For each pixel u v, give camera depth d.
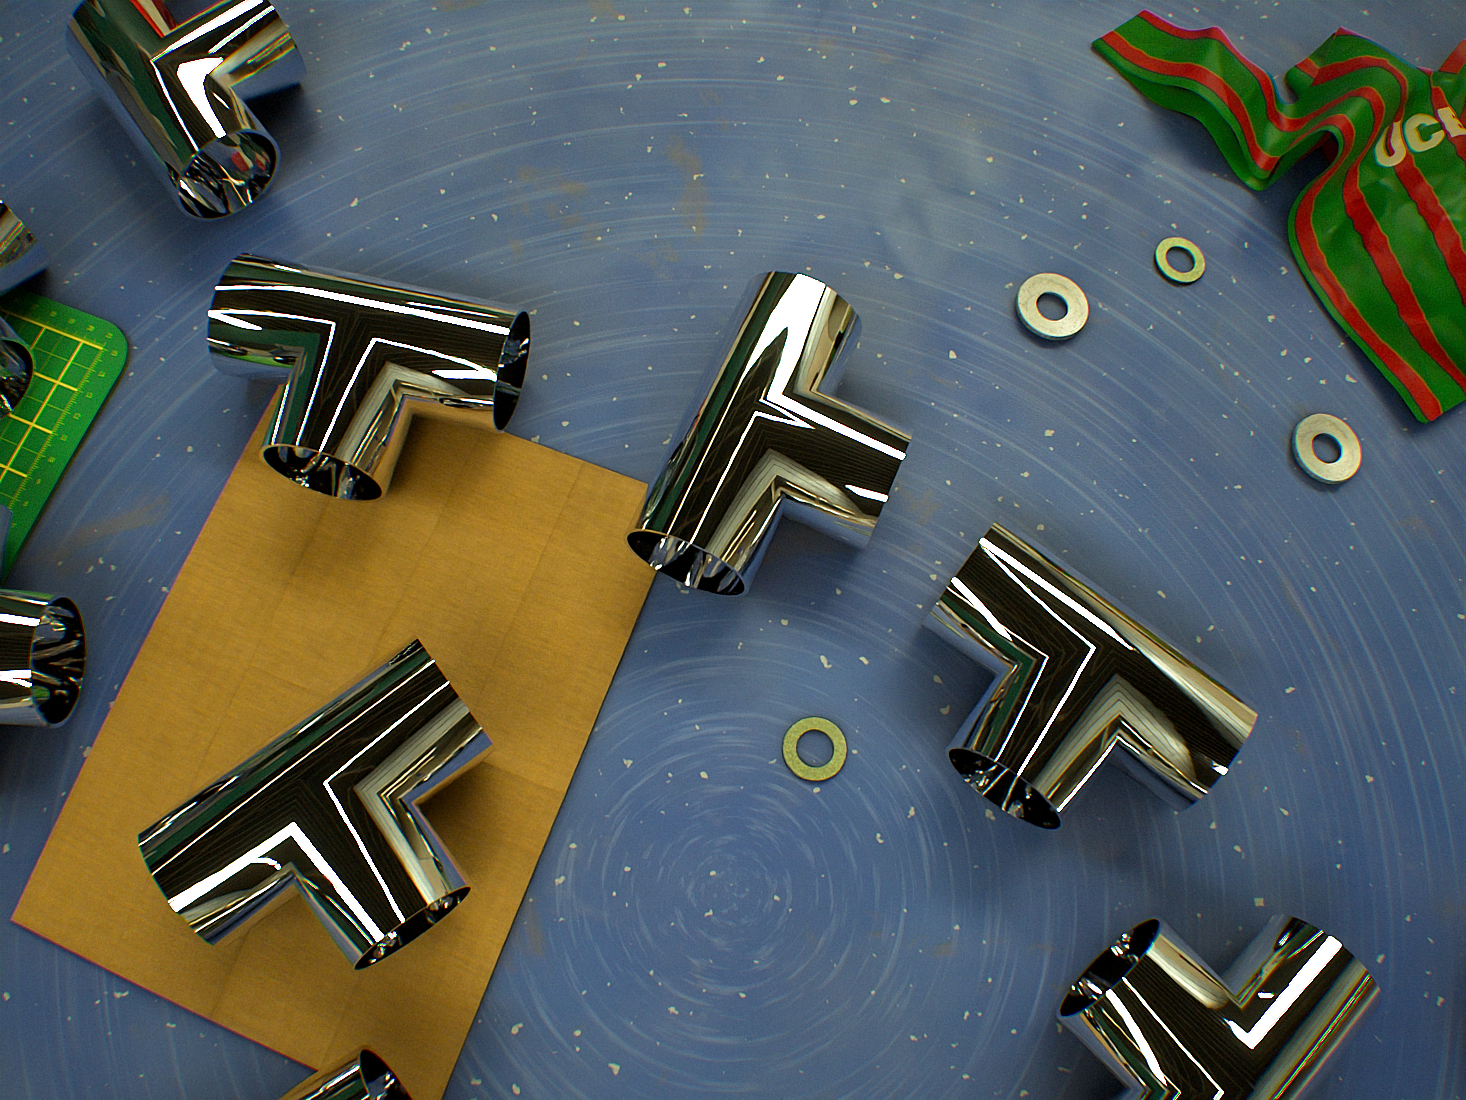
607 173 0.652
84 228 0.631
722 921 0.524
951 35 0.697
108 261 0.624
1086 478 0.602
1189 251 0.649
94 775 0.529
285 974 0.505
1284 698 0.567
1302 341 0.636
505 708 0.549
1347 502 0.604
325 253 0.629
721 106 0.671
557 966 0.515
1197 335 0.634
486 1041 0.503
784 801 0.543
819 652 0.567
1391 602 0.587
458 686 0.551
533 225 0.639
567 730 0.547
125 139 0.652
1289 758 0.557
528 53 0.680
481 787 0.536
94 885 0.513
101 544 0.570
